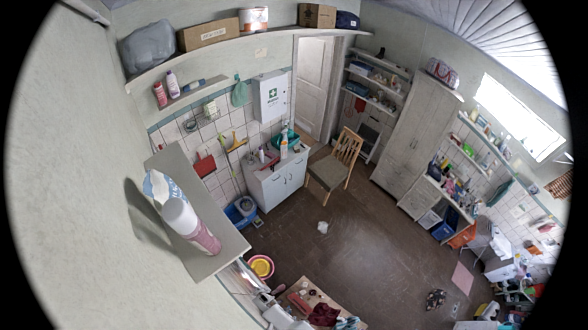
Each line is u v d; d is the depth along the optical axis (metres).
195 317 0.177
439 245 2.077
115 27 0.408
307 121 3.459
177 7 0.635
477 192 1.590
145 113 0.970
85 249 0.065
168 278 0.209
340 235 2.359
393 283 1.822
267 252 2.195
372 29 1.824
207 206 0.435
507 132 0.879
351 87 2.484
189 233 0.250
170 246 0.336
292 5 1.190
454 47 1.057
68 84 0.086
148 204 0.361
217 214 0.423
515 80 0.552
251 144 2.047
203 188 0.469
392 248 2.177
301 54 2.641
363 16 1.766
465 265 1.670
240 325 0.301
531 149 0.609
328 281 1.944
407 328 1.270
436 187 1.823
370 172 3.086
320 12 1.159
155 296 0.133
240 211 2.300
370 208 2.626
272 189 2.192
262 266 2.061
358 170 3.108
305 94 3.115
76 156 0.100
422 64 1.601
